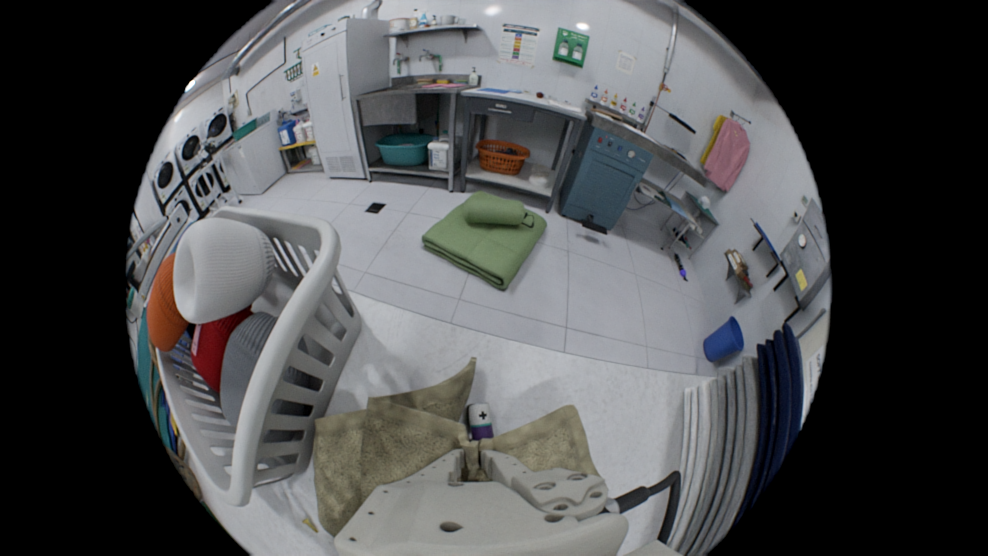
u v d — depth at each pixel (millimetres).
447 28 841
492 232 1343
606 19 486
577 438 109
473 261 1199
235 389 61
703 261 1488
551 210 1769
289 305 72
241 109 1216
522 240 1322
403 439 104
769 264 562
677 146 1169
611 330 1162
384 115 1272
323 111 1198
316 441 91
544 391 147
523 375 153
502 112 1144
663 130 1131
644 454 111
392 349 156
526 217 1453
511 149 1654
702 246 1514
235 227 71
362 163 1690
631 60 744
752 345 668
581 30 690
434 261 1336
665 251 1702
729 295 1062
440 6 677
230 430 61
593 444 122
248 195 1848
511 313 1179
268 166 1717
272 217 105
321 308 162
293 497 66
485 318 1150
